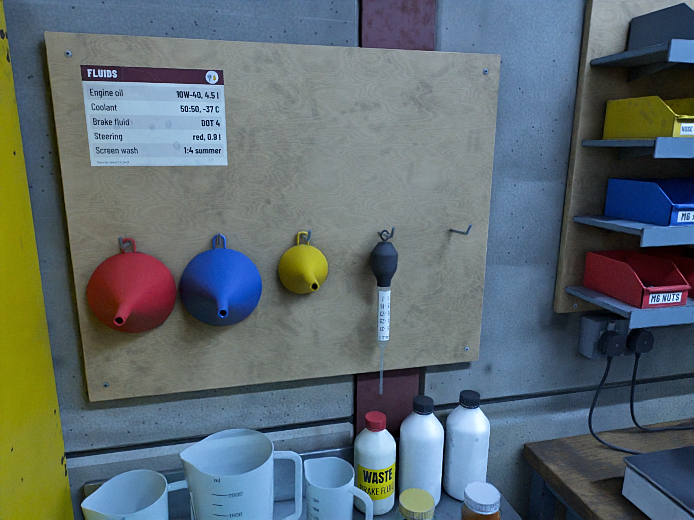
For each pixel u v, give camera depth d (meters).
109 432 0.913
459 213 0.957
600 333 1.073
